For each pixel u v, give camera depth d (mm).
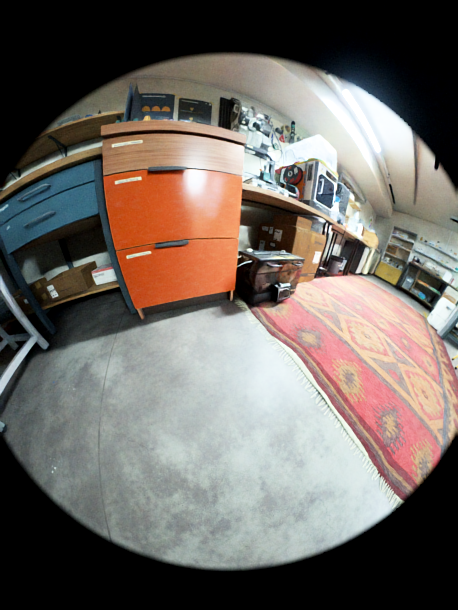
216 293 831
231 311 780
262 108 423
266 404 366
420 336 555
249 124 455
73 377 320
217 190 440
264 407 358
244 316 746
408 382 292
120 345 511
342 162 922
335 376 416
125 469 156
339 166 1007
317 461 196
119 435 228
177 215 448
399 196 954
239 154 355
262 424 313
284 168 824
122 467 157
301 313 787
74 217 284
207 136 276
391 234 1842
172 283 622
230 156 353
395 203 1259
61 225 263
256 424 314
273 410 348
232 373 462
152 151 245
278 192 674
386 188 1026
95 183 255
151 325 643
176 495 135
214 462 222
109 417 261
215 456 236
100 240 757
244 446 261
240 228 1255
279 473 190
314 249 1038
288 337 614
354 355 498
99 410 266
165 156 277
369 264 2057
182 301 761
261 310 794
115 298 854
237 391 405
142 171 282
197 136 259
